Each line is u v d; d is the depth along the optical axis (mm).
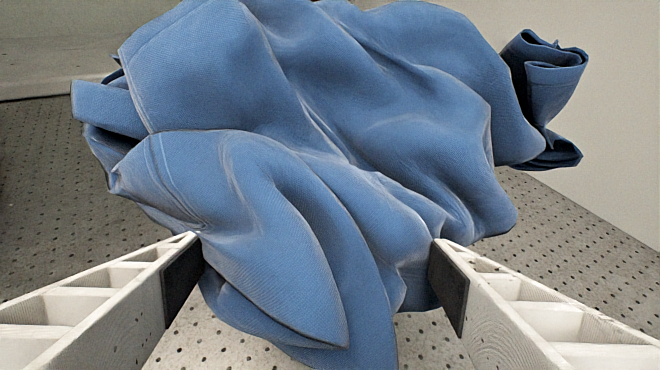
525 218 643
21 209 574
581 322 76
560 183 711
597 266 556
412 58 164
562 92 154
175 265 99
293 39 156
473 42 160
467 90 153
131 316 78
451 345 430
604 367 61
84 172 667
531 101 162
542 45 148
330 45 149
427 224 135
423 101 156
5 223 549
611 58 580
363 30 163
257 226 108
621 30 558
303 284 97
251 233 112
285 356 405
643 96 555
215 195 120
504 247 577
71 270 483
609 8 565
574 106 649
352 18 165
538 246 584
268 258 99
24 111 851
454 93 152
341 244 117
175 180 123
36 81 978
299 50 149
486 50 158
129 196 170
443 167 144
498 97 162
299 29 156
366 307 118
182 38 126
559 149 188
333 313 97
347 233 115
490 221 159
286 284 97
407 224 116
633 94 566
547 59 152
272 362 399
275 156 115
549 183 731
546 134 175
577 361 61
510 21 716
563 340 77
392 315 114
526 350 65
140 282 82
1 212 565
